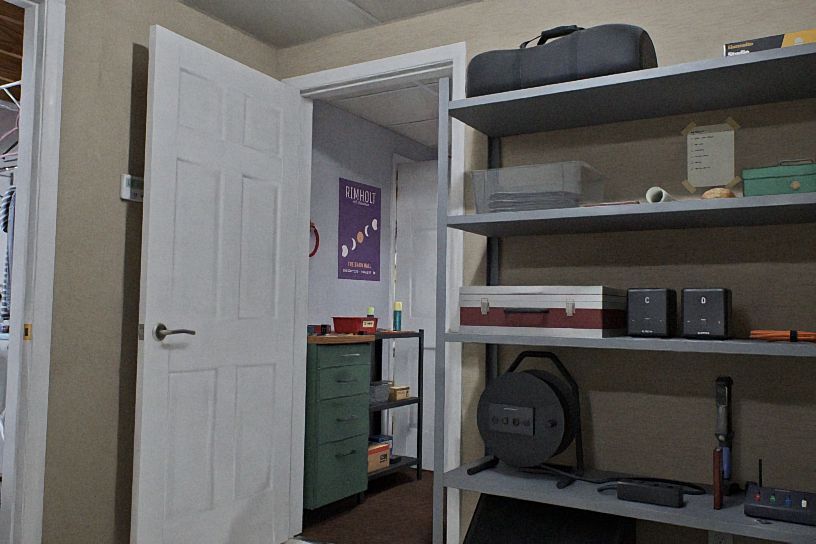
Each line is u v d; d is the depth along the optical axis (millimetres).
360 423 3582
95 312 2447
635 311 2090
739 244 2205
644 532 2304
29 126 2296
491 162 2650
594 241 2446
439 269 2266
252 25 3008
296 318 3190
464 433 2664
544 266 2536
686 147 2304
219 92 2744
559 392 2290
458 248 2705
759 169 1876
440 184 2282
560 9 2560
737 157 2222
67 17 2374
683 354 2273
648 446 2313
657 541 2282
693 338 2093
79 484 2386
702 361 2242
